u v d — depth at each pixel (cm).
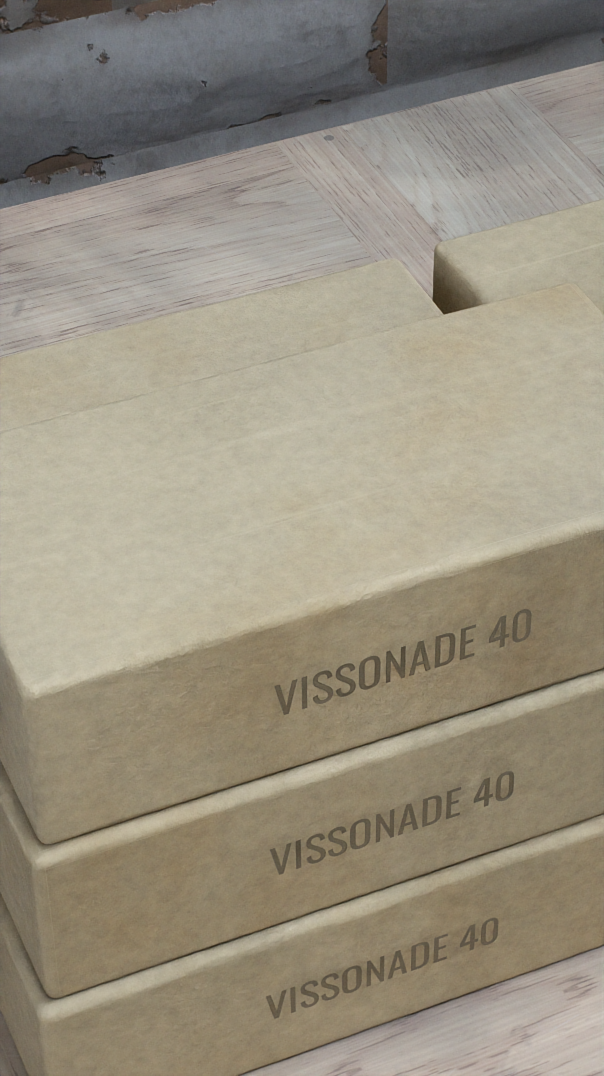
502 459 72.8
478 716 73.7
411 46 132.4
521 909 79.7
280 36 128.1
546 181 120.0
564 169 120.8
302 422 74.2
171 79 126.9
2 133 124.5
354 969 78.0
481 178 120.2
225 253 115.4
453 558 69.4
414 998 80.3
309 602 68.1
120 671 66.4
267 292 90.7
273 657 68.5
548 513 70.9
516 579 70.7
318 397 75.2
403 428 74.0
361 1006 79.3
